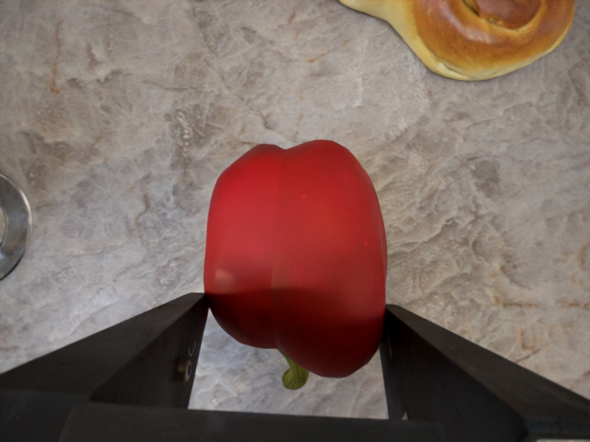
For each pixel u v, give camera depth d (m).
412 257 0.250
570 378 0.243
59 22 0.264
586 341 0.245
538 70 0.262
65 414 0.058
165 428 0.053
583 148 0.257
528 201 0.253
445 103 0.259
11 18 0.264
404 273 0.249
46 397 0.060
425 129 0.258
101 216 0.251
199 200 0.252
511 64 0.233
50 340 0.244
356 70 0.261
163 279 0.248
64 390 0.061
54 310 0.245
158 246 0.250
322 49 0.263
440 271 0.249
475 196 0.254
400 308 0.149
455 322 0.246
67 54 0.261
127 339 0.090
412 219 0.252
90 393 0.061
